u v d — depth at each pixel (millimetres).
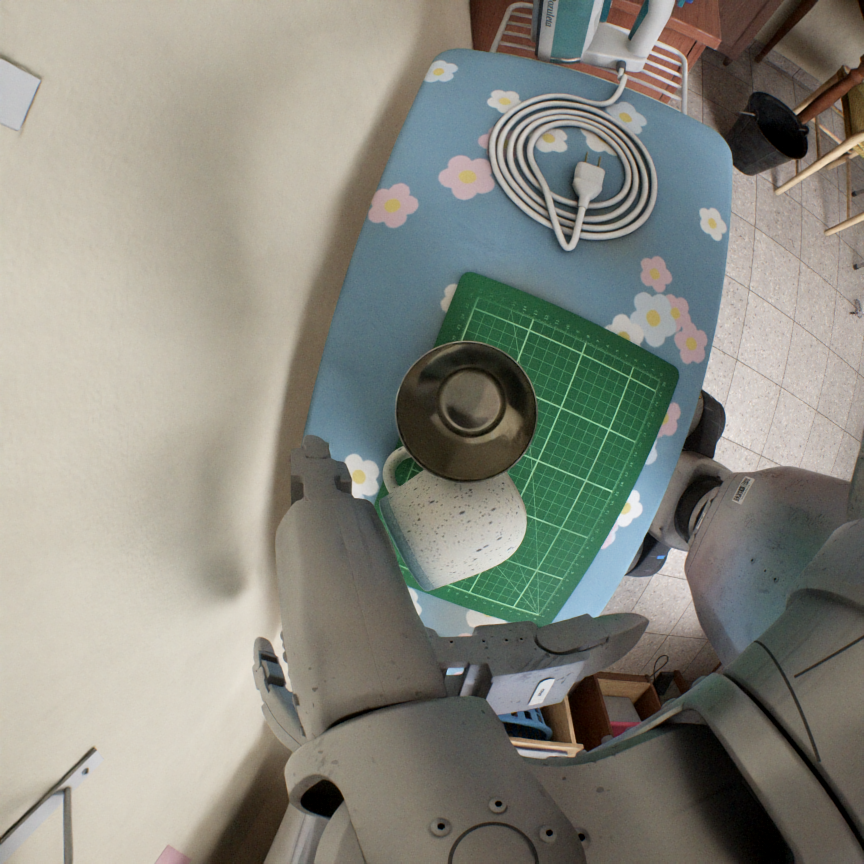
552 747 832
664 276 257
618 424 283
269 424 342
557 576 312
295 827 375
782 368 923
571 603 316
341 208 319
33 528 99
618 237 259
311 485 133
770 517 195
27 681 81
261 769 558
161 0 55
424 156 274
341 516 110
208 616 291
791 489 185
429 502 231
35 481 100
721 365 984
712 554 257
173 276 162
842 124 569
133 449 170
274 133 179
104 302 121
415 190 281
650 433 279
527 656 91
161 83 86
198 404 225
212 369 230
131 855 113
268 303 271
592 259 267
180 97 100
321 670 66
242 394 279
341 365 317
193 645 265
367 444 324
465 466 237
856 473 54
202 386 224
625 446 284
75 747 101
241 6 88
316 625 74
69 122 60
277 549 106
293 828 372
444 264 289
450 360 247
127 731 157
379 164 350
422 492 238
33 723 76
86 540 137
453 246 285
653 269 258
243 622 377
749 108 559
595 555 303
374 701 61
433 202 281
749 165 748
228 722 359
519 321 285
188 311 186
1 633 72
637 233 255
